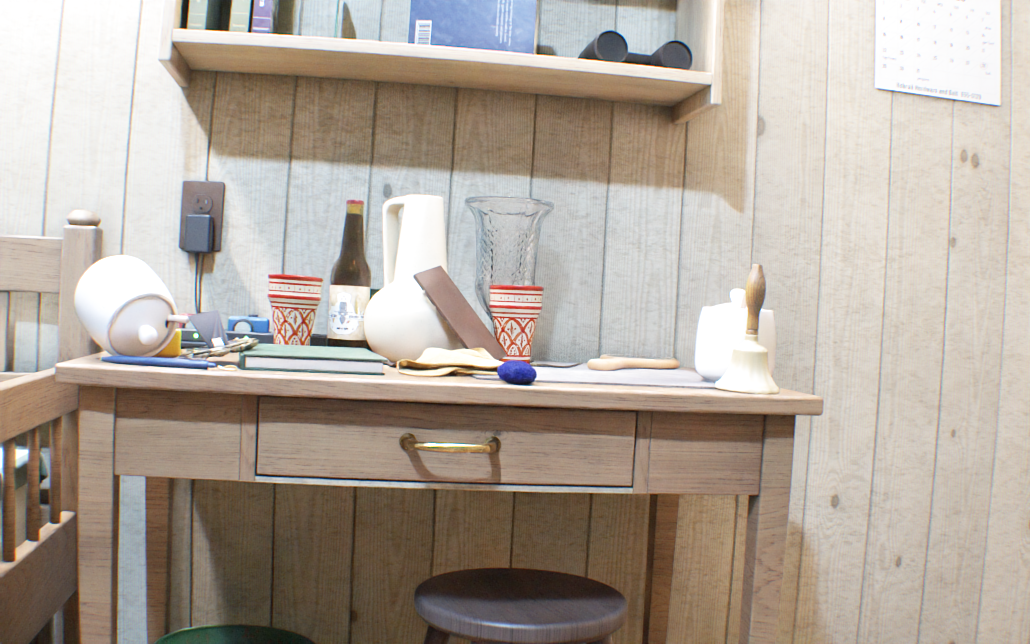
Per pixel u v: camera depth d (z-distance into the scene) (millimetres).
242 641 1659
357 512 1764
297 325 1492
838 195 1895
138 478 1702
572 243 1815
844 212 1898
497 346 1495
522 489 1272
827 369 1899
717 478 1313
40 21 1657
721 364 1394
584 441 1279
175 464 1204
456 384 1224
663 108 1837
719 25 1631
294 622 1750
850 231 1900
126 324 1201
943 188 1932
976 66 1936
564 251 1813
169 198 1702
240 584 1734
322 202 1744
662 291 1844
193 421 1206
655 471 1299
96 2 1672
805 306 1889
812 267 1890
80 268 1606
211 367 1203
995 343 1958
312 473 1226
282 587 1746
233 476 1215
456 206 1781
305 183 1739
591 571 1834
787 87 1875
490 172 1789
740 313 1391
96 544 1185
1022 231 1964
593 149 1818
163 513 1622
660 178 1839
